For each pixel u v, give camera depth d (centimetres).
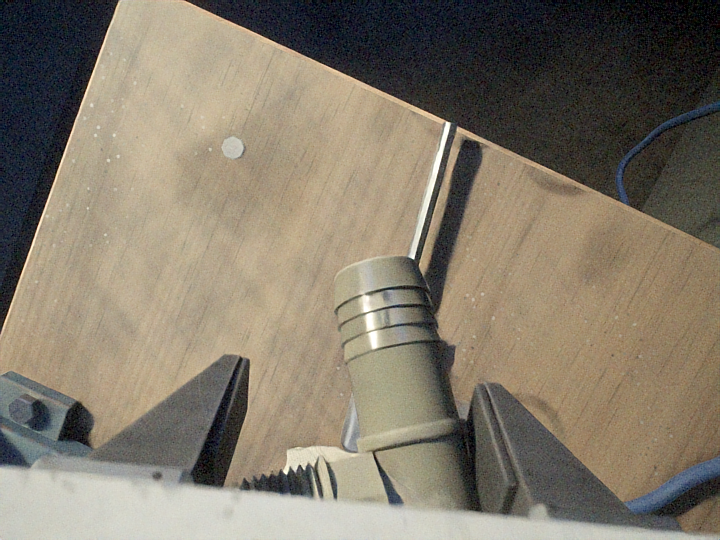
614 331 32.2
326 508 5.5
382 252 32.2
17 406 32.7
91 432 34.9
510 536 5.5
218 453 8.9
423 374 10.7
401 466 10.1
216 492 5.5
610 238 31.5
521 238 31.7
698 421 32.8
